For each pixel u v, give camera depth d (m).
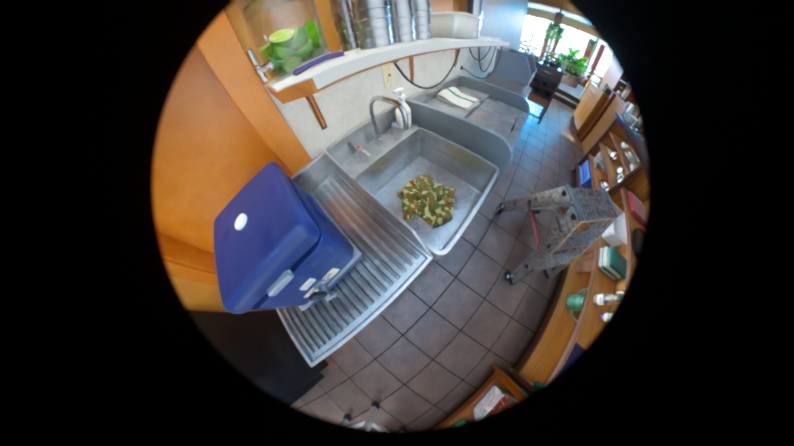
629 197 0.391
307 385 0.361
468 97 0.741
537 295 0.763
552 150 1.616
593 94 1.270
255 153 0.404
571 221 0.450
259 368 0.267
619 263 0.334
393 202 0.696
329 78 0.154
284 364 0.399
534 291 0.790
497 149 0.506
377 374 0.596
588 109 1.410
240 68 0.187
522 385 0.301
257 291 0.139
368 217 0.482
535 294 0.773
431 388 0.500
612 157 0.691
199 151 0.234
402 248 0.414
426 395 0.466
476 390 0.427
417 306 0.905
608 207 0.392
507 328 0.683
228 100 0.250
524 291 0.815
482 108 0.752
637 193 0.364
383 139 0.671
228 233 0.174
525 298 0.780
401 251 0.409
